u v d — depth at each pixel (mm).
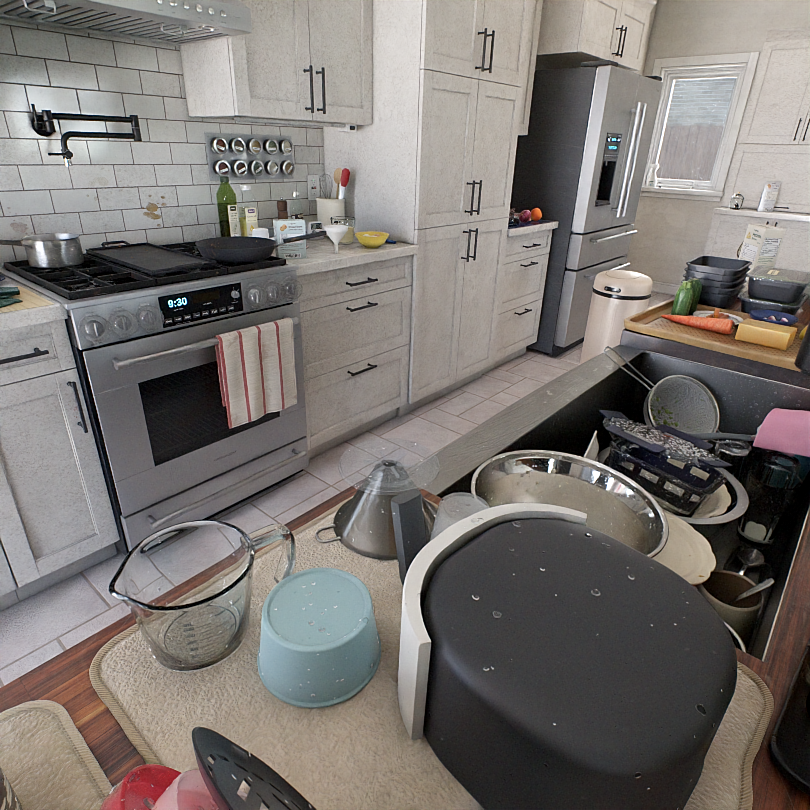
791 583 559
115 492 1715
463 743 351
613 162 3440
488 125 2603
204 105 2034
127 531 1740
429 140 2324
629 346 1344
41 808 347
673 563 852
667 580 408
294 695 412
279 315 1937
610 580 405
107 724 405
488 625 363
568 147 3277
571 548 436
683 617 376
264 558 560
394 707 415
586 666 338
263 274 1840
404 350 2660
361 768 374
